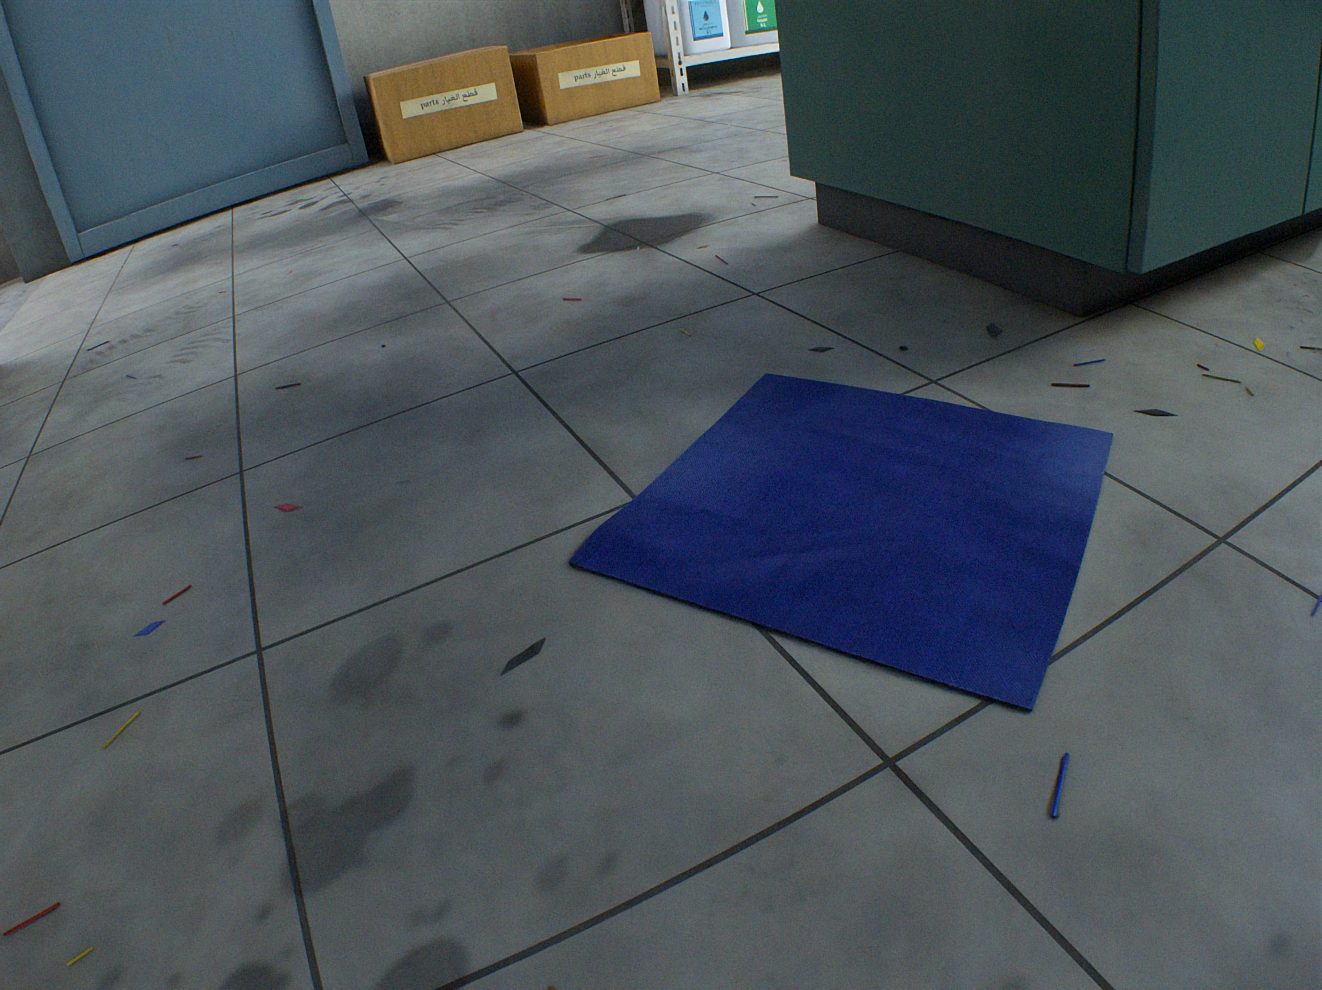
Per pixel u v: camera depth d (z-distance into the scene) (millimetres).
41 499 826
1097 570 500
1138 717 401
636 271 1101
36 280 2051
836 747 425
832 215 1136
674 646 508
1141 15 588
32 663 578
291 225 1809
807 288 965
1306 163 768
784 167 1504
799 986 321
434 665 524
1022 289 869
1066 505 558
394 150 2247
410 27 2410
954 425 667
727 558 567
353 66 2391
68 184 1992
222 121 2126
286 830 423
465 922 368
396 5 2359
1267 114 696
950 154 862
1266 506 519
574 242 1264
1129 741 390
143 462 856
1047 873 341
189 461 836
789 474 641
